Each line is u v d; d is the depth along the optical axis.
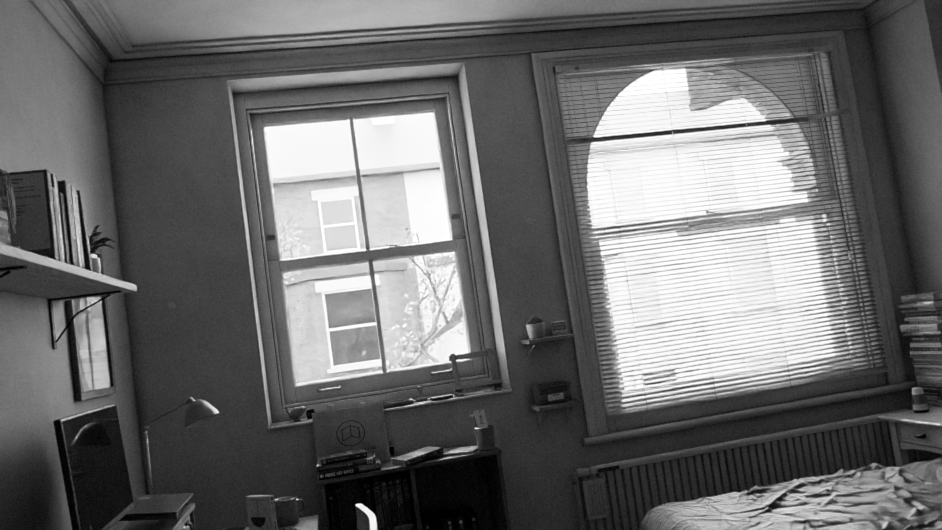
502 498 3.115
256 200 3.527
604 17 3.549
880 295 3.816
